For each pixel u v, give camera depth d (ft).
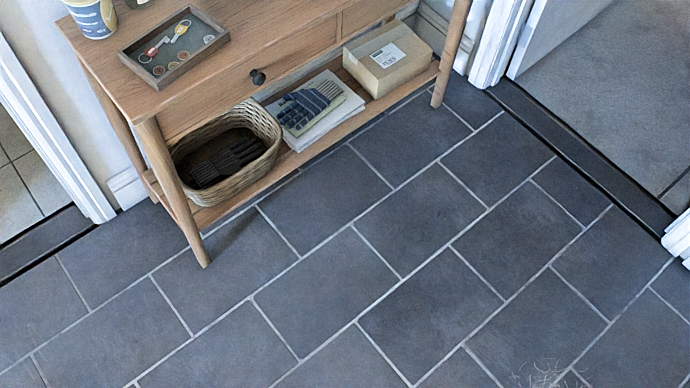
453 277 5.998
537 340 5.680
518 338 5.686
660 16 8.171
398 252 6.121
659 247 6.255
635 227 6.375
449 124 7.016
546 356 5.600
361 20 4.683
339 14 4.426
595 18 8.087
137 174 5.977
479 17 6.665
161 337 5.569
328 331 5.660
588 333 5.731
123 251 6.017
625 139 6.998
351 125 6.137
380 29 6.428
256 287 5.865
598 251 6.207
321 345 5.593
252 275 5.931
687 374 5.541
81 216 6.206
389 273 5.996
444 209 6.408
